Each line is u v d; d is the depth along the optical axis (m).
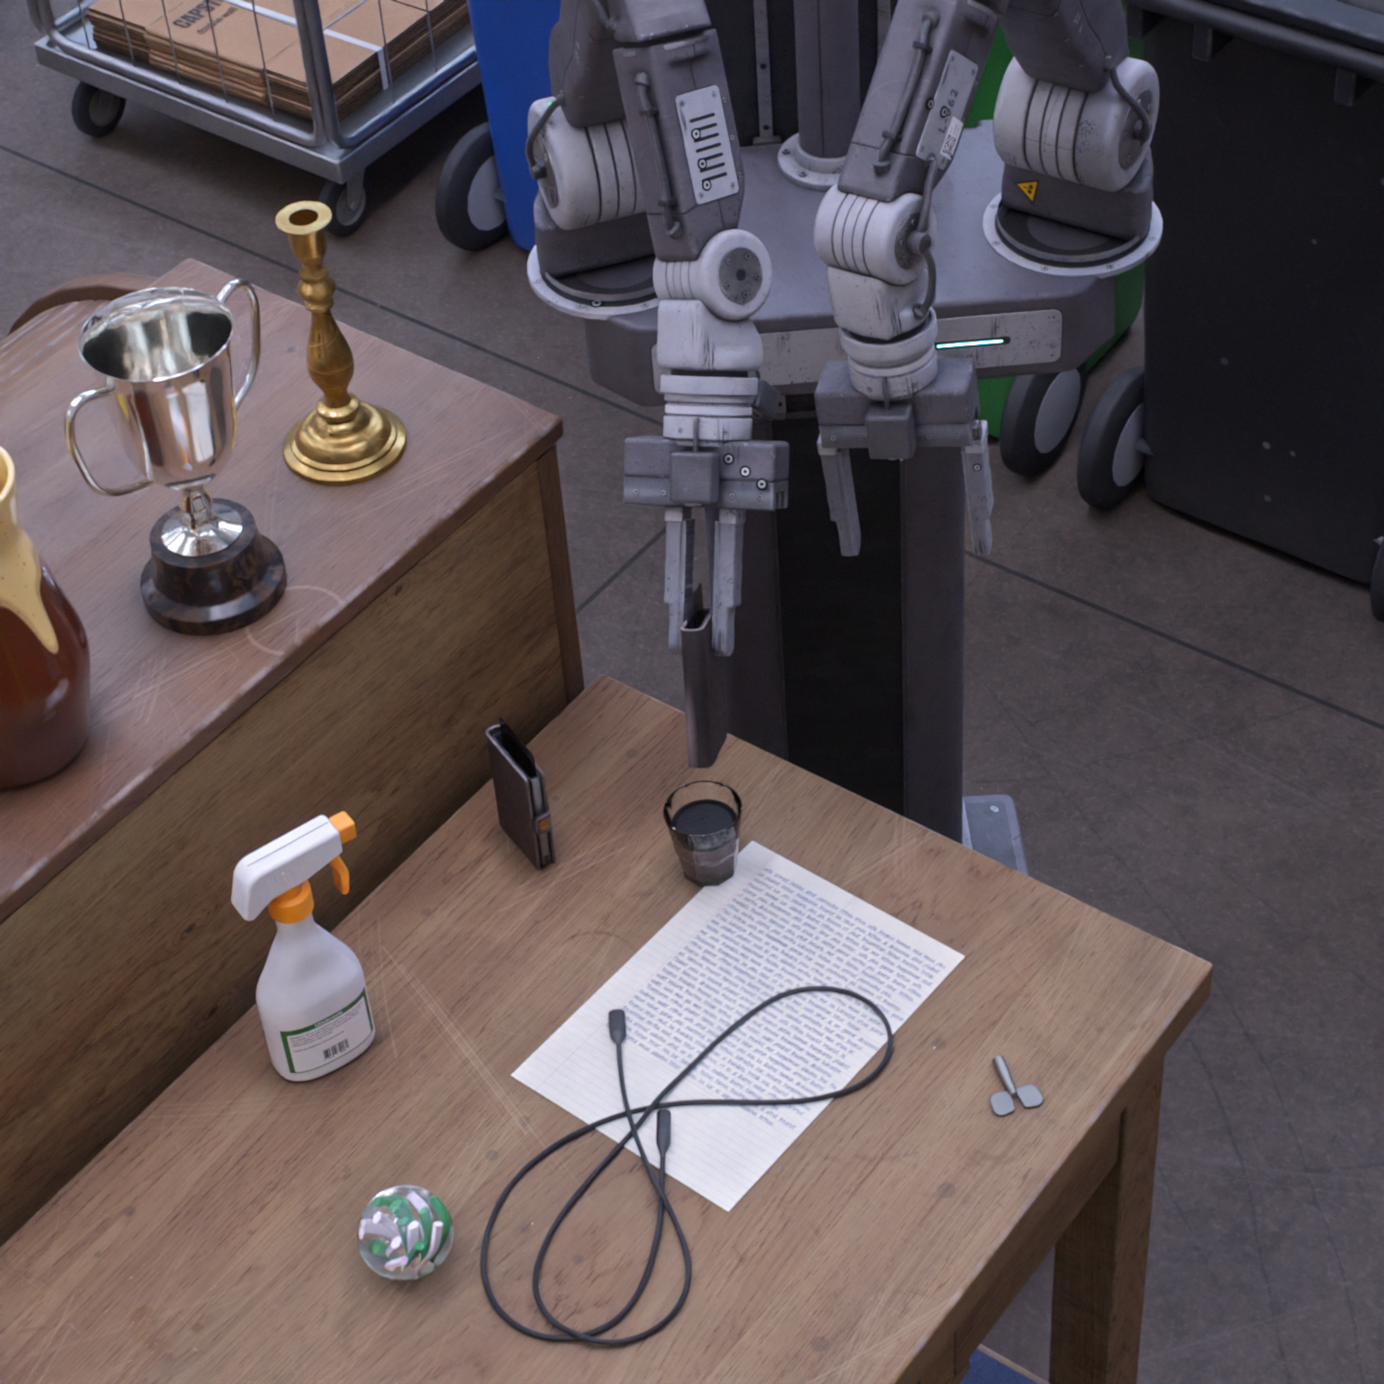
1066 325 2.293
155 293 2.054
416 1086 2.157
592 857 2.317
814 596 2.817
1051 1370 2.541
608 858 2.315
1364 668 3.657
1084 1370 2.507
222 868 2.160
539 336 4.262
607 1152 2.102
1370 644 3.688
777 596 2.812
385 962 2.248
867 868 2.293
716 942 2.243
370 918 2.282
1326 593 3.763
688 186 1.990
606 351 2.310
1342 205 3.384
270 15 4.494
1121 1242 2.361
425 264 4.411
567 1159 2.100
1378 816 3.470
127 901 2.078
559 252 2.300
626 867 2.307
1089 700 3.641
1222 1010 3.266
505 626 2.361
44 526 2.241
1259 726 3.592
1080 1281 2.423
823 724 2.939
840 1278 2.012
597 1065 2.161
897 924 2.247
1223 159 3.450
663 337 2.041
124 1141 2.134
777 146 2.446
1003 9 1.998
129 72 4.497
